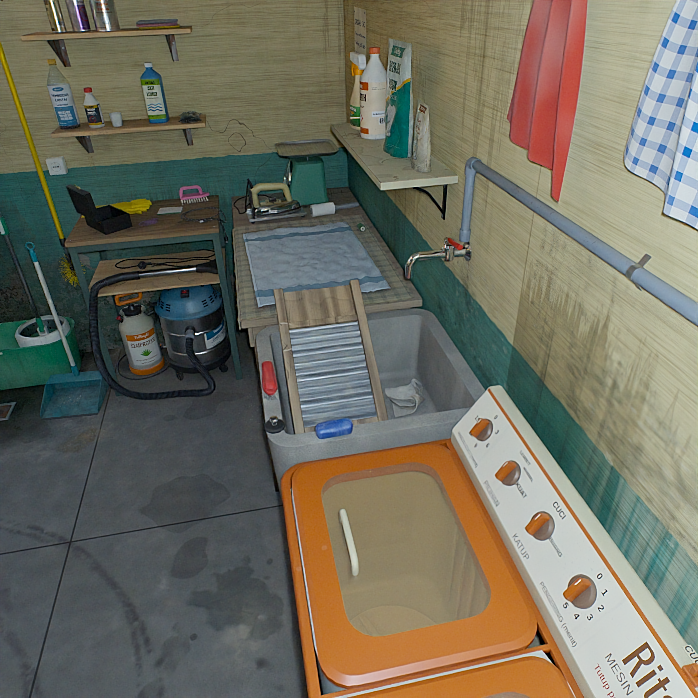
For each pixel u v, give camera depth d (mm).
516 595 891
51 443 2424
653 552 828
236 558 1909
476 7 1164
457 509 1035
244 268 1998
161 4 2266
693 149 604
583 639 790
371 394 1557
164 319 2620
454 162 1393
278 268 1972
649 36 703
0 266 2696
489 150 1191
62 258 2661
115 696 1546
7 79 2243
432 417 1284
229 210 2770
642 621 735
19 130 2405
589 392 939
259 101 2531
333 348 1600
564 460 1050
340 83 2558
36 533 2021
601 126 818
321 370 1575
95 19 2143
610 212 823
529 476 980
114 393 2713
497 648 824
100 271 2607
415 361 1757
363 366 1590
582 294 921
